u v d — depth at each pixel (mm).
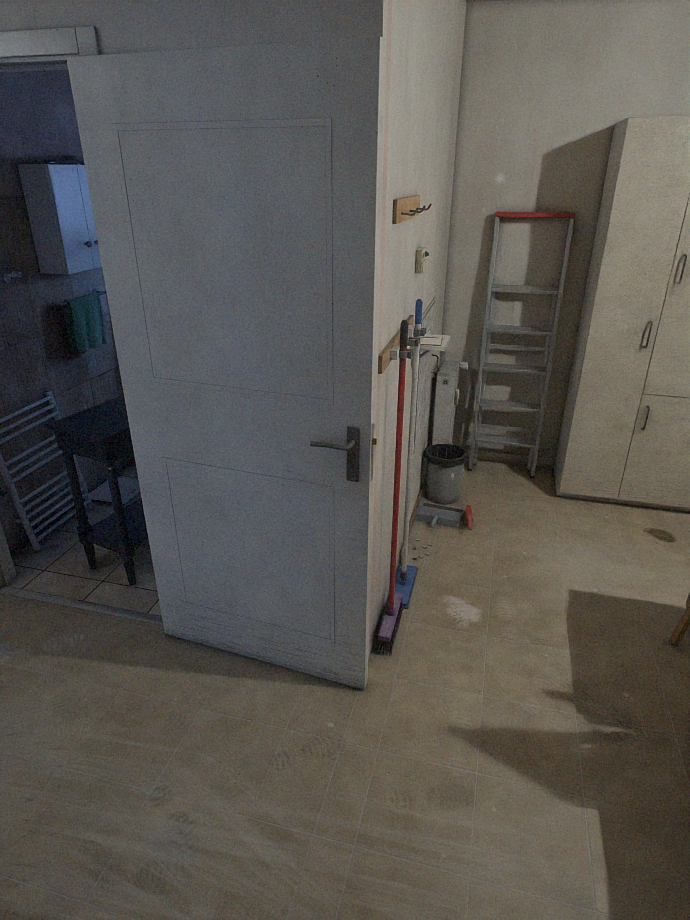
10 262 2848
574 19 2942
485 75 3133
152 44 1598
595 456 3391
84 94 1640
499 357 3745
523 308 3583
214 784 1906
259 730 2092
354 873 1666
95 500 3541
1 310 2830
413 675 2324
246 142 1545
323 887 1633
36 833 1763
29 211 2907
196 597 2351
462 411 3959
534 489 3699
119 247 1805
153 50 1603
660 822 1800
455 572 2925
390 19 1515
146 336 1906
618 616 2639
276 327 1738
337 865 1685
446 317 3723
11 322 2896
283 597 2187
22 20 1657
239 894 1616
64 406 3323
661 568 2962
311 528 2007
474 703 2202
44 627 2561
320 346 1715
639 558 3038
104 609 2661
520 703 2204
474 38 3078
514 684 2285
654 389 3154
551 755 2006
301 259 1626
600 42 2954
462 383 3878
